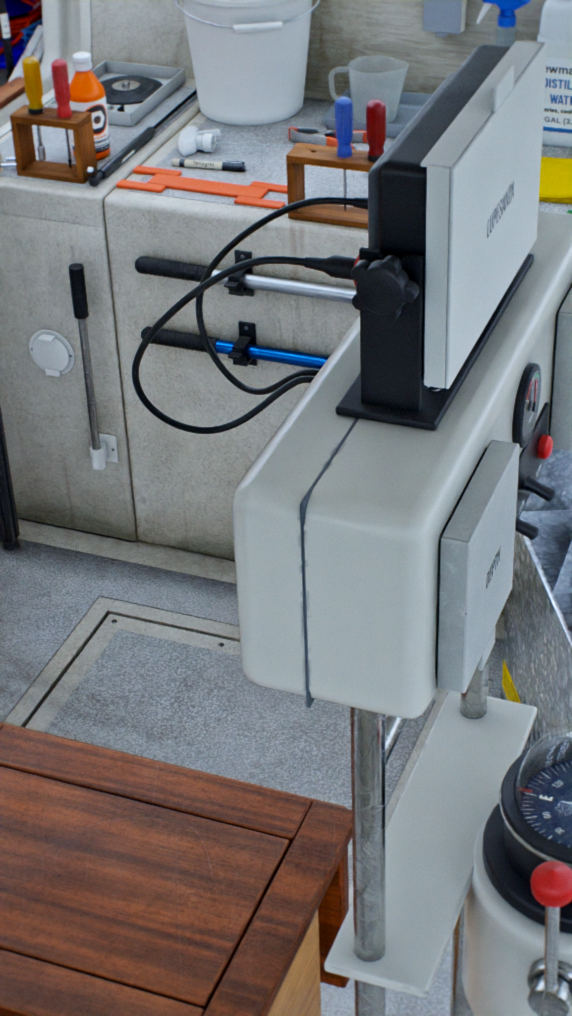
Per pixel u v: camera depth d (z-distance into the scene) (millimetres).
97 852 1673
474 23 3198
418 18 3233
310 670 1071
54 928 1593
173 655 3089
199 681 3026
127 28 3448
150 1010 1511
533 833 1321
